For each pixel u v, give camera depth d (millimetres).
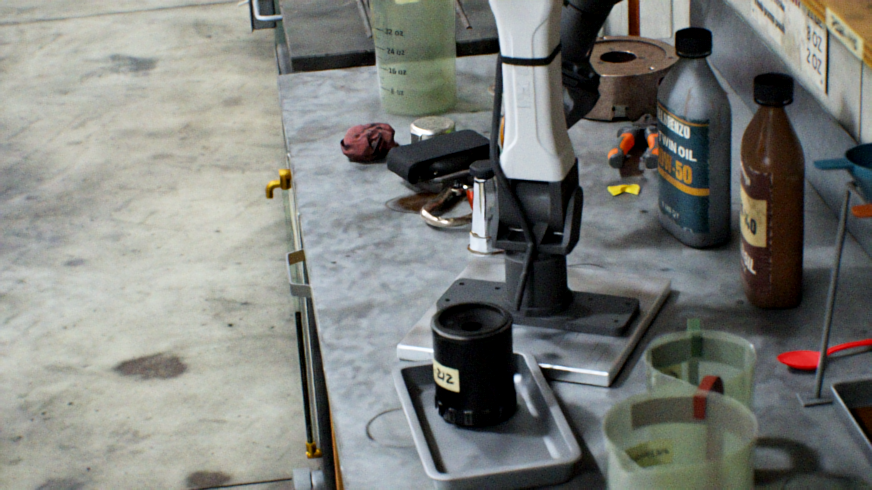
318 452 3106
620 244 2148
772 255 1949
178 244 4461
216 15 6074
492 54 2769
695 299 2012
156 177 4849
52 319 4136
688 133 2071
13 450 3626
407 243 2184
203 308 4143
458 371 1761
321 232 2226
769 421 1773
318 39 2859
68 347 4009
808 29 2219
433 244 2178
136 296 4217
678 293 2028
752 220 1947
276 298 4168
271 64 5601
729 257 2101
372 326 1999
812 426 1760
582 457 1735
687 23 2825
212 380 3840
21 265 4404
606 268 2094
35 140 5146
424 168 2322
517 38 1840
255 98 5342
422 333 1943
